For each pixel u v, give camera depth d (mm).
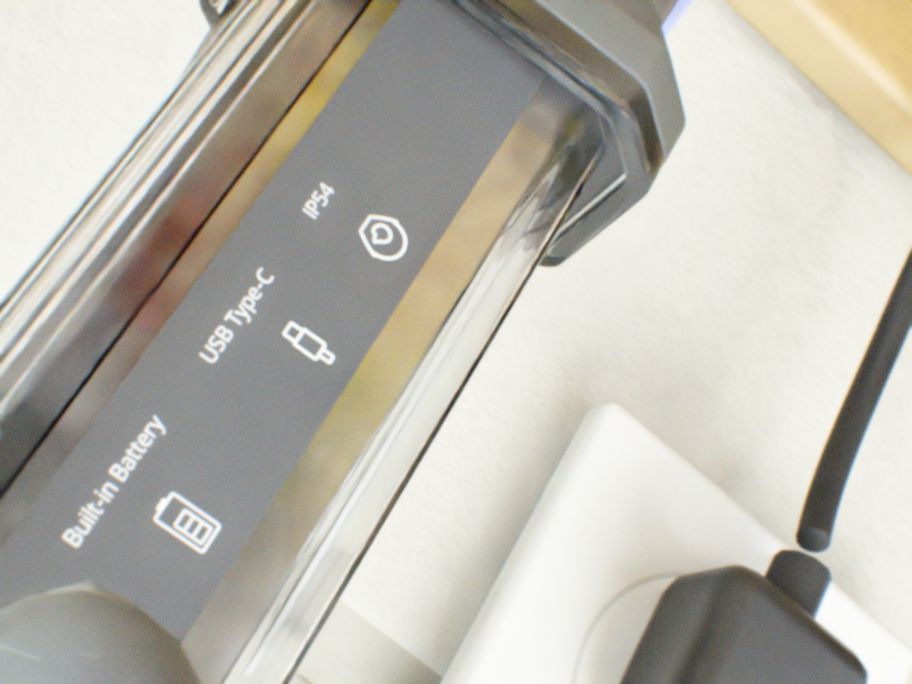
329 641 266
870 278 347
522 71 194
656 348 314
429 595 276
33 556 153
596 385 305
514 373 296
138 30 277
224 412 165
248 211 174
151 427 161
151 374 163
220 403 165
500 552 285
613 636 276
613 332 310
